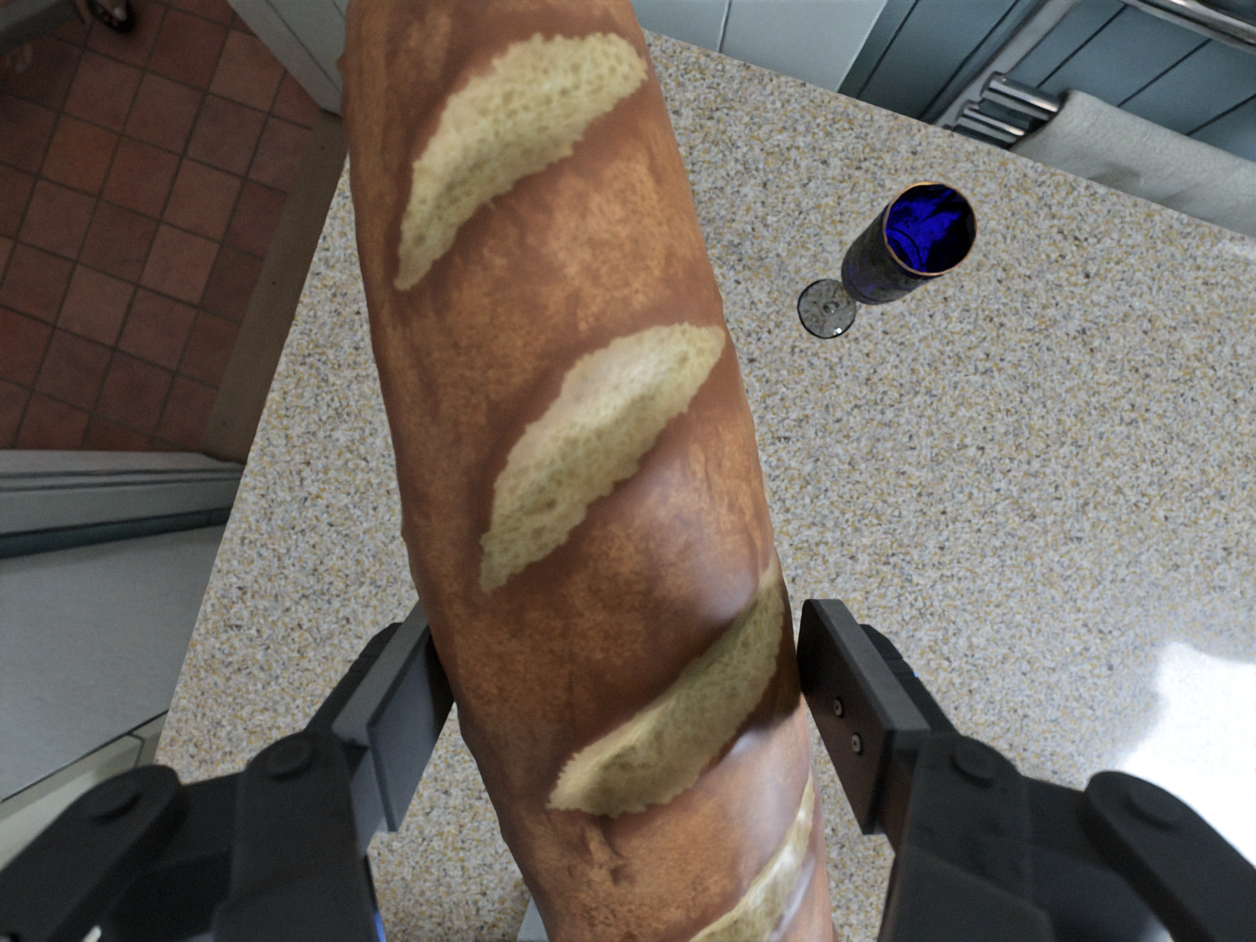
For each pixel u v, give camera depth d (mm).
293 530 428
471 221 73
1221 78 527
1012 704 422
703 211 419
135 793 62
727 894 96
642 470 79
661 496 81
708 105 418
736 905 97
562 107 76
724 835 93
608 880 94
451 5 72
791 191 418
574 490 80
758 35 530
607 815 89
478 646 88
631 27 86
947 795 63
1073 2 424
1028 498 419
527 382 75
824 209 418
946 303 418
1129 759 422
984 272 417
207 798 68
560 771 87
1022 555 420
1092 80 580
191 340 1175
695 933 96
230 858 63
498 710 89
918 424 420
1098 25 523
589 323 76
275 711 431
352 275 424
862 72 681
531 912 421
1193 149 502
